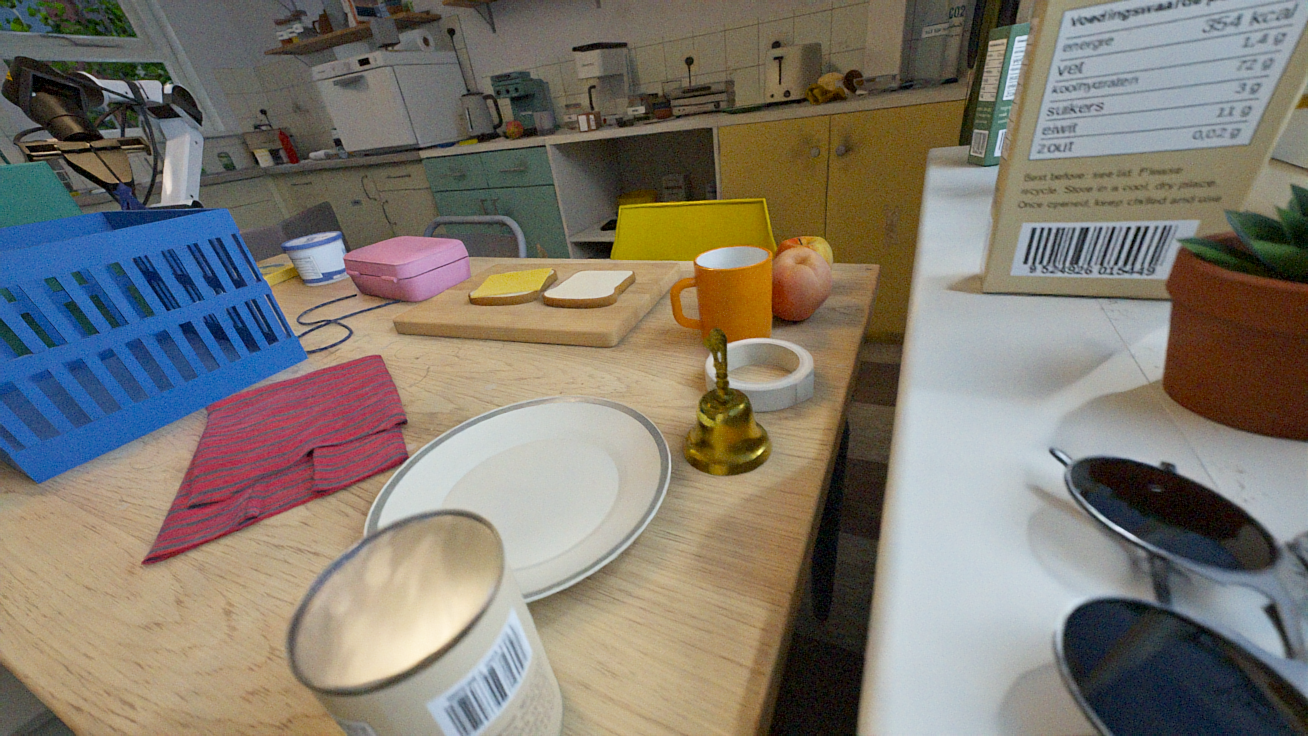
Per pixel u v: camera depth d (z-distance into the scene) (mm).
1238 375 204
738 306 506
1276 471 193
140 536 400
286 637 171
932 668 146
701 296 524
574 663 264
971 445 225
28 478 500
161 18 3172
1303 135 393
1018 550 176
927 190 645
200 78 3317
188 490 436
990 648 149
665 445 379
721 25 2197
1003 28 644
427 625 171
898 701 140
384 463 434
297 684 274
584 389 512
